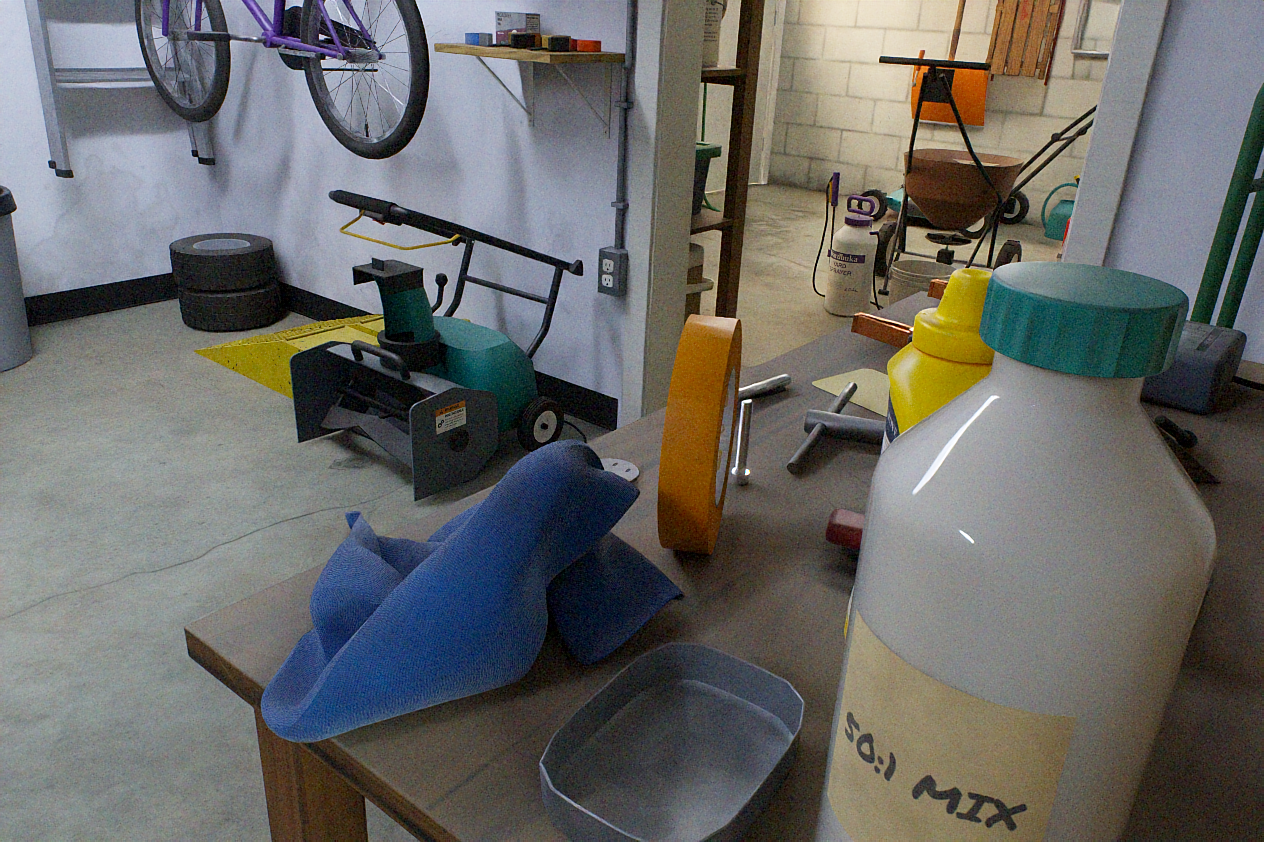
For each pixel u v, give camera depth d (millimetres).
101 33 3159
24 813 1365
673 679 441
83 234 3286
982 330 249
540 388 2800
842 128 6215
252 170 3425
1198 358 773
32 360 2955
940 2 5623
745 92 2650
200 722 1545
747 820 357
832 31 6075
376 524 2140
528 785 383
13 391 2731
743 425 617
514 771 389
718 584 522
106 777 1432
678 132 2333
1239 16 1535
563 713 422
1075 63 5276
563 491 437
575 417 2739
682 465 479
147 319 3362
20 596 1837
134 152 3340
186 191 3518
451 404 2225
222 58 2816
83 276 3324
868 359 877
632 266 2434
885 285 4103
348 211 3142
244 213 3540
